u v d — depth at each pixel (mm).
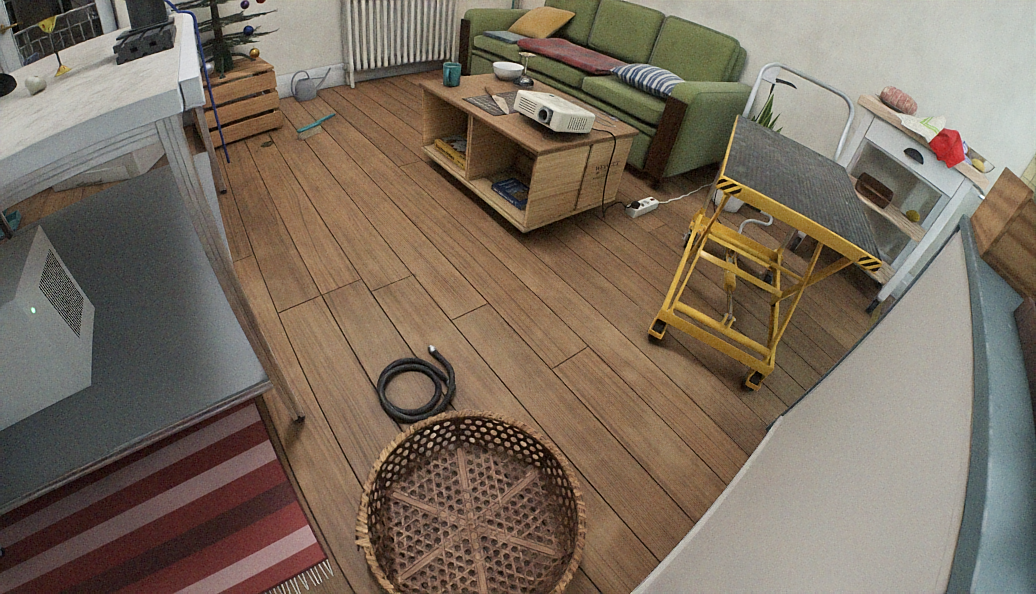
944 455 219
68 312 735
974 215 473
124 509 756
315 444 982
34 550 602
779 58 1785
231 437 950
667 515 933
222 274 621
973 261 359
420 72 3119
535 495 955
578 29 2533
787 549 372
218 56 1813
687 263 1649
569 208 1619
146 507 776
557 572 829
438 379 1139
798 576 300
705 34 1898
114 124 364
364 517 760
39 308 603
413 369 1164
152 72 458
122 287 967
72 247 1063
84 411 699
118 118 364
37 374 624
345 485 921
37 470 575
